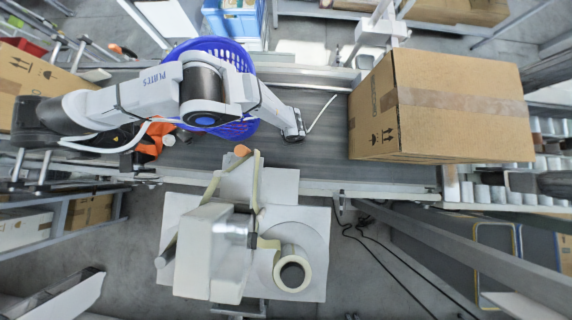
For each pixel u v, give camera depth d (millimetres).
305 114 548
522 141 276
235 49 310
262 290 421
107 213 1105
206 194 409
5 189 823
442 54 306
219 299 277
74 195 865
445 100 289
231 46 308
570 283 248
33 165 535
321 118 545
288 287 346
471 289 617
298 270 352
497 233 680
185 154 531
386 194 509
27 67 378
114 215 1132
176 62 145
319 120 544
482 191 509
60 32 1073
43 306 801
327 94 558
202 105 148
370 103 396
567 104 448
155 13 765
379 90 356
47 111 134
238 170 472
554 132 553
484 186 507
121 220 1180
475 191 527
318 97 557
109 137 224
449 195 503
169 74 142
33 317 763
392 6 440
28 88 384
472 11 1162
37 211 775
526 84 392
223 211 363
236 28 919
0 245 614
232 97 178
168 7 732
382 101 343
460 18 1203
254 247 341
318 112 548
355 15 1289
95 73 507
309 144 532
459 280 670
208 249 291
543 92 455
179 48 299
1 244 617
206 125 189
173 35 917
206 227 297
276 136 537
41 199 722
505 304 271
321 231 444
